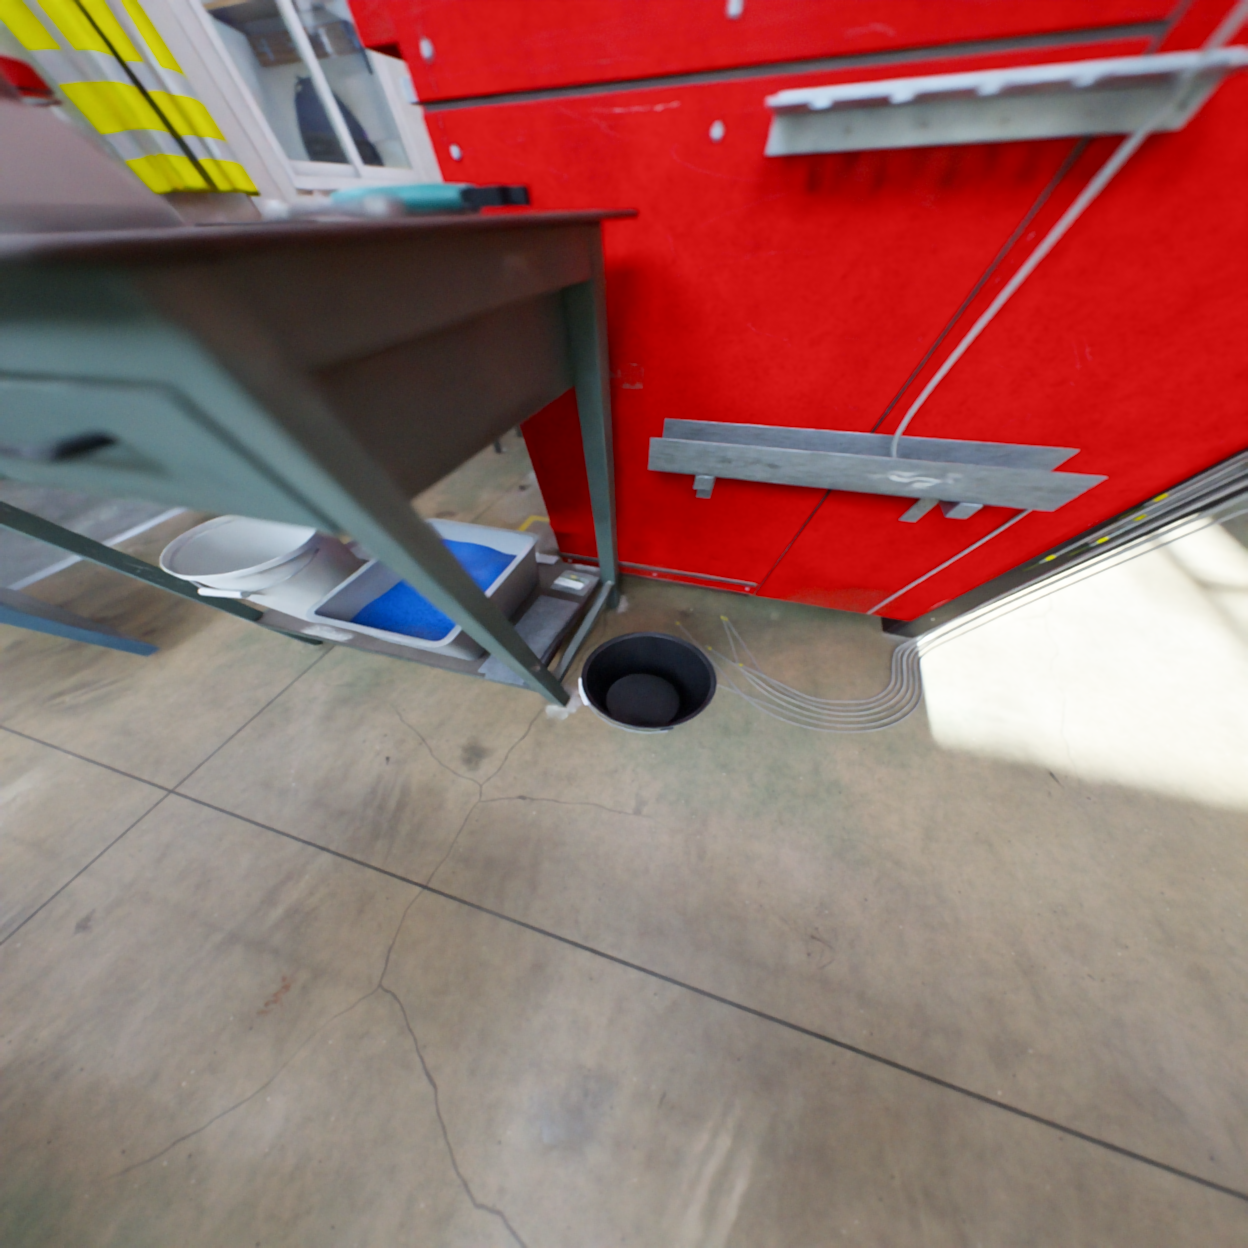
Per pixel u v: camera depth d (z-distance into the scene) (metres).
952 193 0.297
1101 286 0.322
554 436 0.631
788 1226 0.406
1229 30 0.199
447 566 0.276
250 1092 0.479
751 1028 0.505
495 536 0.762
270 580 0.609
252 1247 0.406
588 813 0.691
